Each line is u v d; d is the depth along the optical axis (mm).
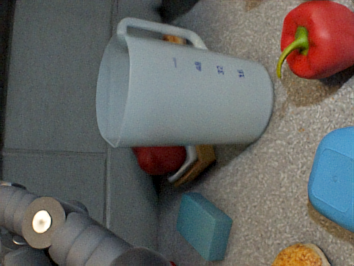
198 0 738
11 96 729
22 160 727
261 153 554
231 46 634
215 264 634
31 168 733
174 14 824
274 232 518
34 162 737
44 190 740
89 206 776
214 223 590
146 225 824
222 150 639
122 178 811
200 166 643
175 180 682
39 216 125
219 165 644
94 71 805
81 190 772
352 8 424
